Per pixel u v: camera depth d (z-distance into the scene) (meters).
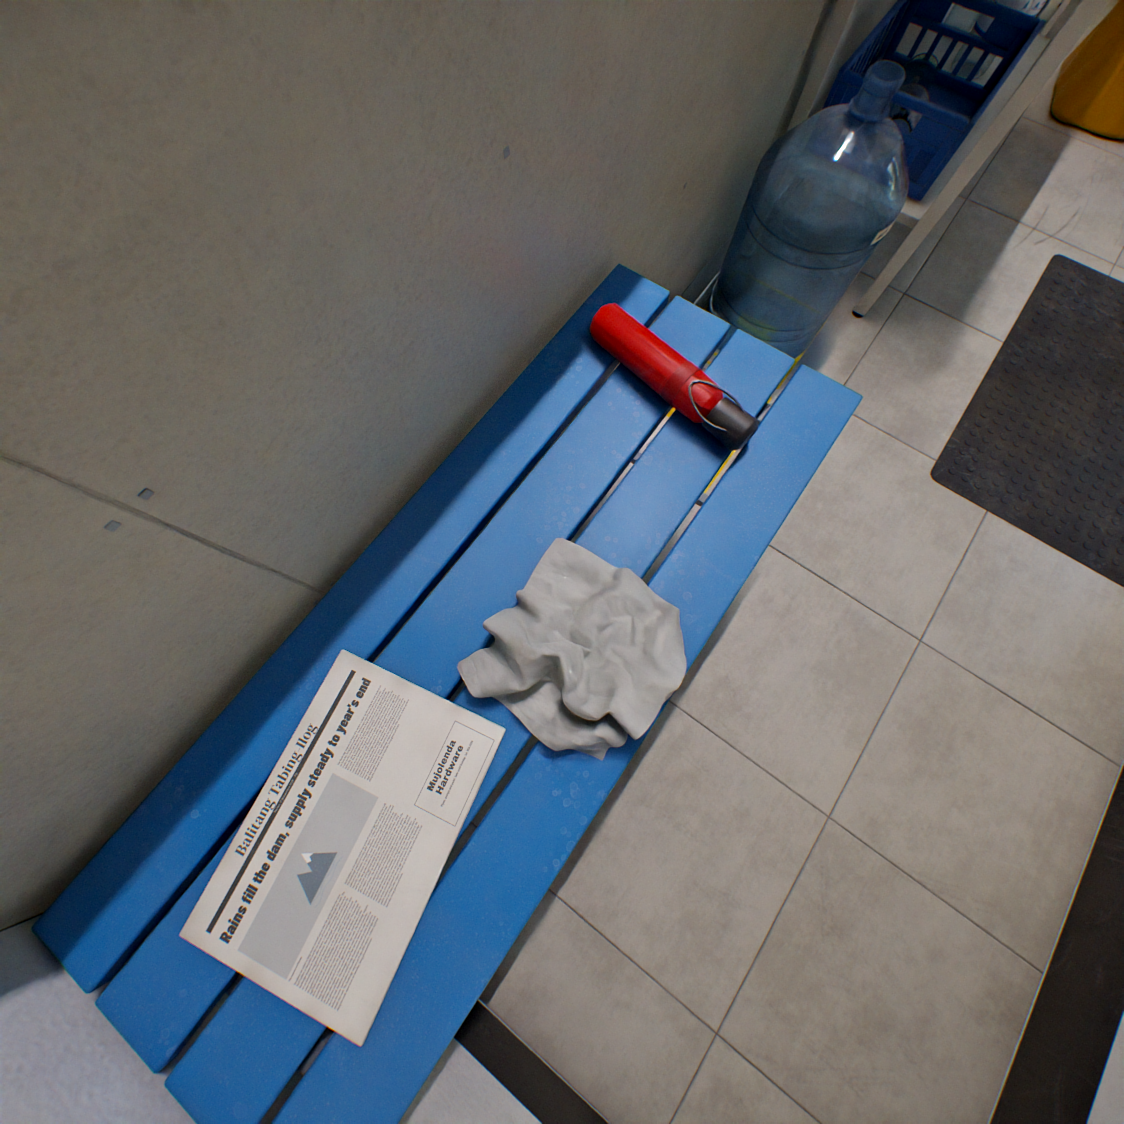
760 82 0.736
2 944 0.424
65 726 0.361
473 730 0.475
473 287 0.457
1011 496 1.011
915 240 0.961
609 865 0.829
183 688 0.445
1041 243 1.214
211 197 0.246
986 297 1.168
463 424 0.591
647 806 0.855
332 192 0.295
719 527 0.539
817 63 0.842
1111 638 0.928
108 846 0.455
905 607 0.951
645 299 0.634
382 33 0.267
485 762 0.466
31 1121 0.345
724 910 0.807
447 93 0.320
